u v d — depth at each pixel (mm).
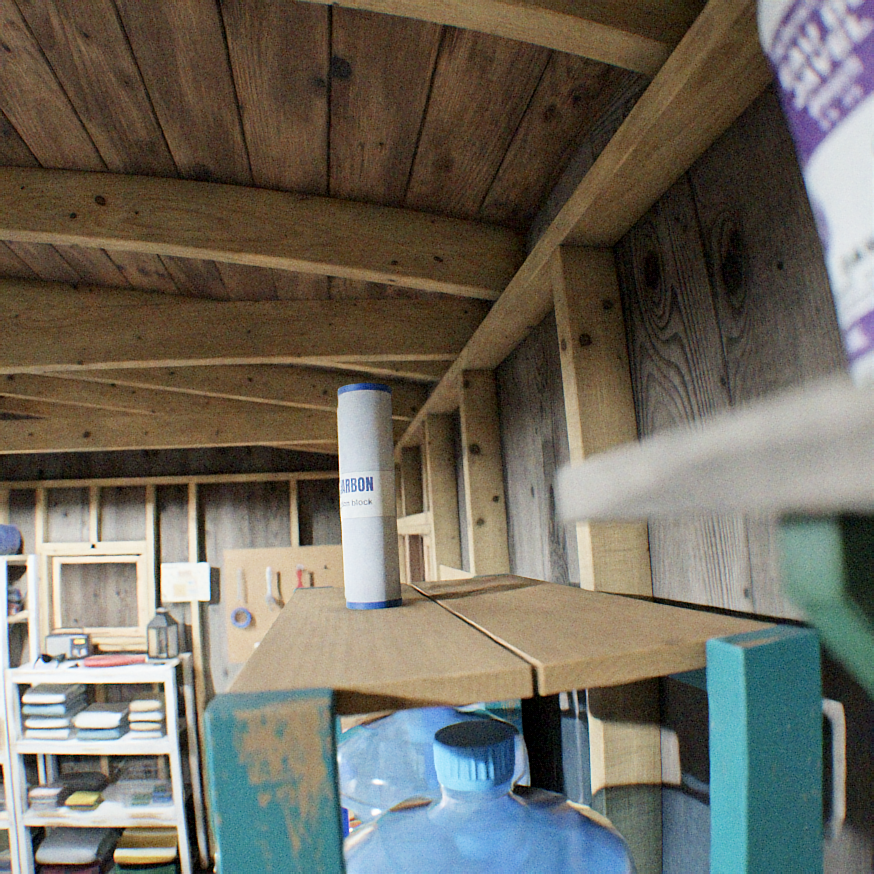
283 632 499
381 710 316
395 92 776
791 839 300
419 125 843
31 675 2718
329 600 737
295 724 272
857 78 145
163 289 1560
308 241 1037
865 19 139
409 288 1435
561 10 472
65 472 3419
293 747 270
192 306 1274
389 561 649
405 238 1068
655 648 347
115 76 752
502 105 781
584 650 358
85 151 936
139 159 962
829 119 161
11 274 1499
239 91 788
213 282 1492
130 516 3445
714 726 336
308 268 1053
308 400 2214
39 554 3240
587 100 749
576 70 697
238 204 1028
